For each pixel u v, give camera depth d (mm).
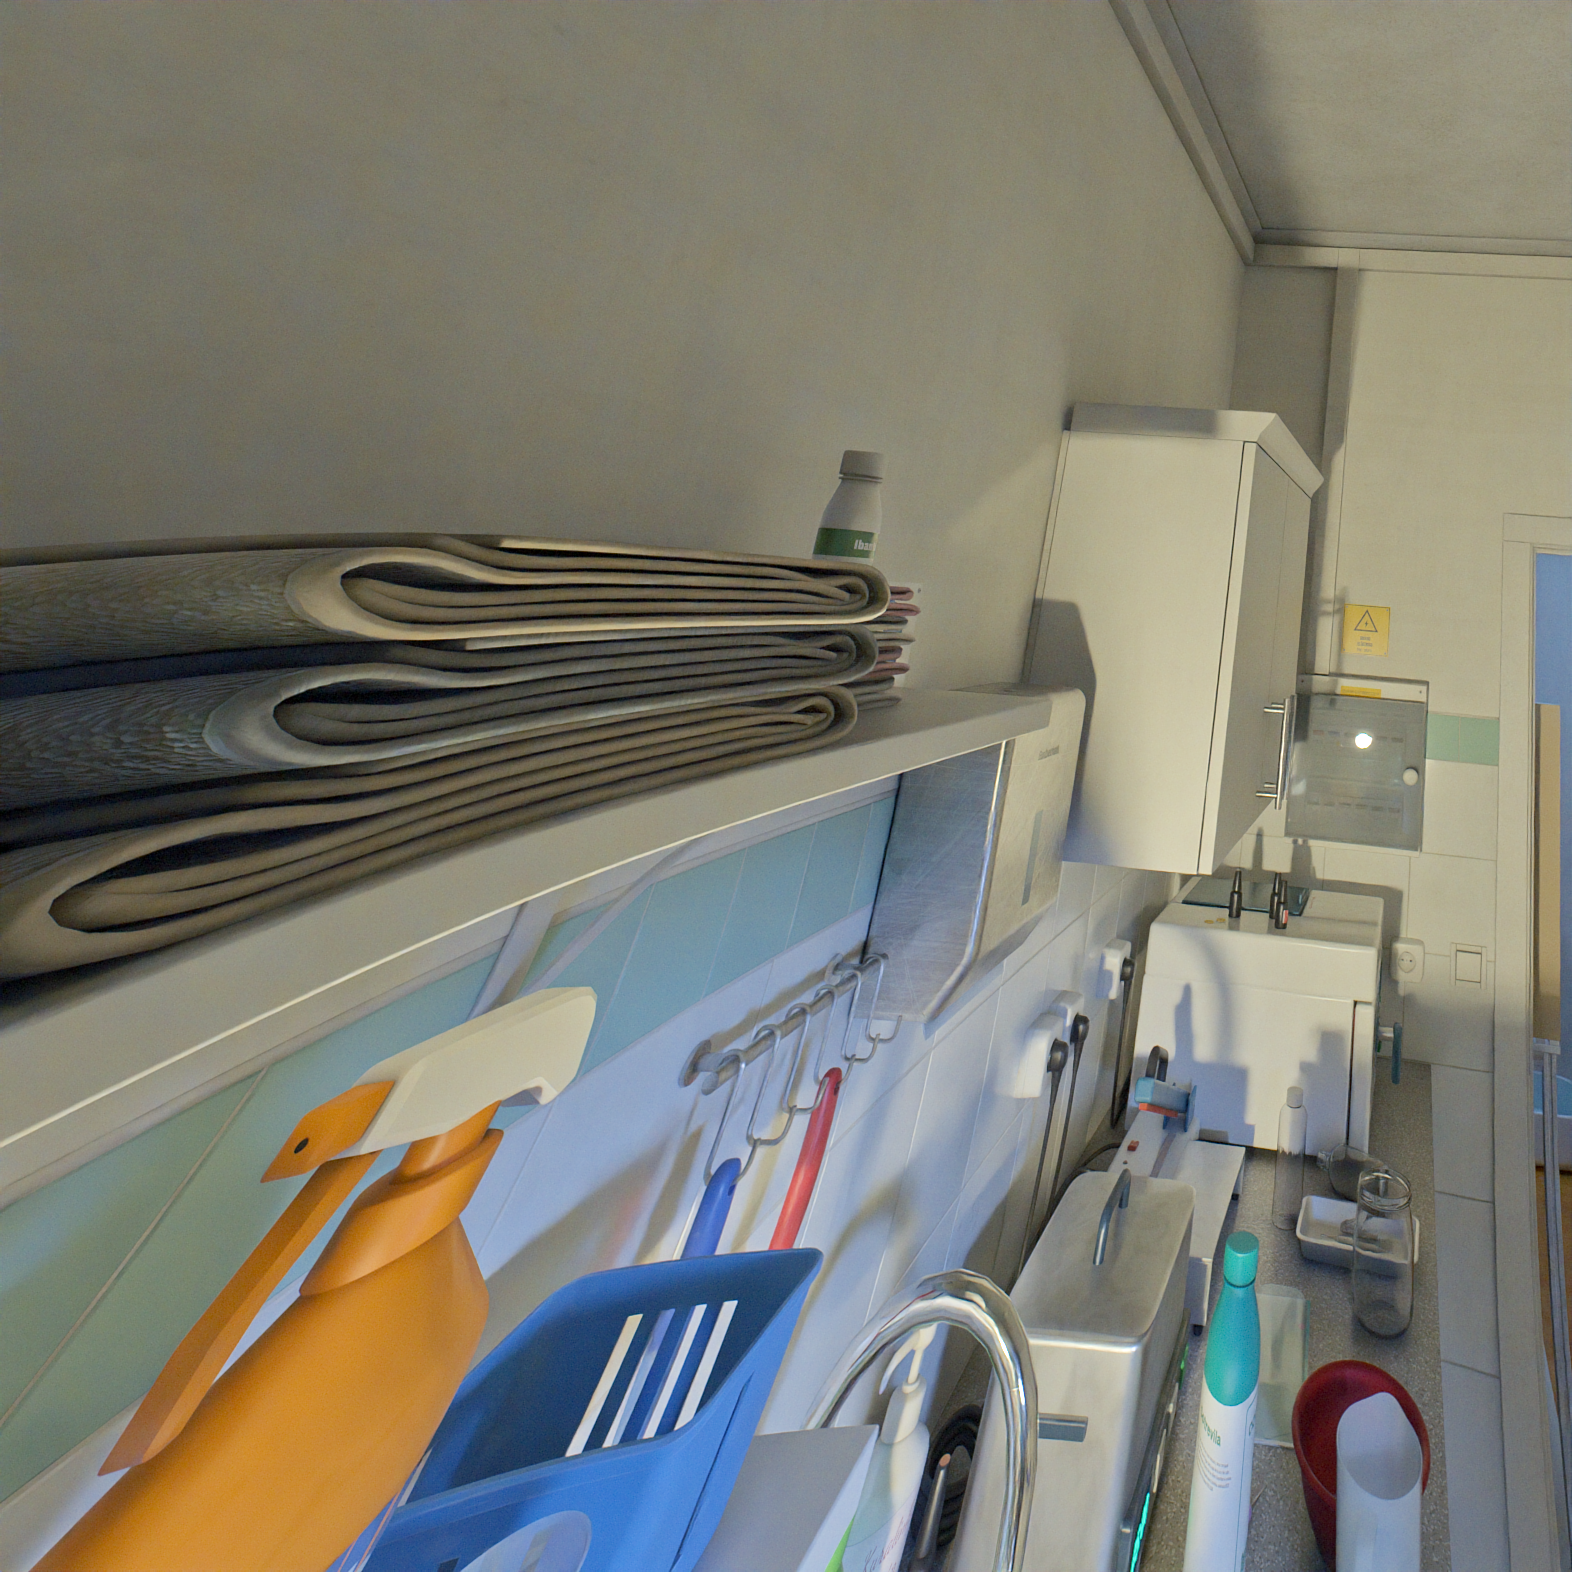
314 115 558
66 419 503
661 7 757
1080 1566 1238
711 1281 727
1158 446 1557
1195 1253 1581
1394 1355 1556
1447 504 2716
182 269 522
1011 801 1155
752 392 871
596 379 715
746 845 903
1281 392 2846
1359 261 2913
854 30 992
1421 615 2639
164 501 526
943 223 1178
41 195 494
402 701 341
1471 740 2542
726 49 823
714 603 445
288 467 558
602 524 727
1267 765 1840
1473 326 2857
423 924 341
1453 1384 2227
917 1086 1258
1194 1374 1502
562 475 694
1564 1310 2426
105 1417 621
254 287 541
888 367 1077
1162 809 1407
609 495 731
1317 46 1975
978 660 1334
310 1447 500
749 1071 950
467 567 334
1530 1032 2395
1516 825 2470
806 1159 939
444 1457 699
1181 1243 1413
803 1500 700
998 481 1360
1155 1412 1339
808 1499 700
